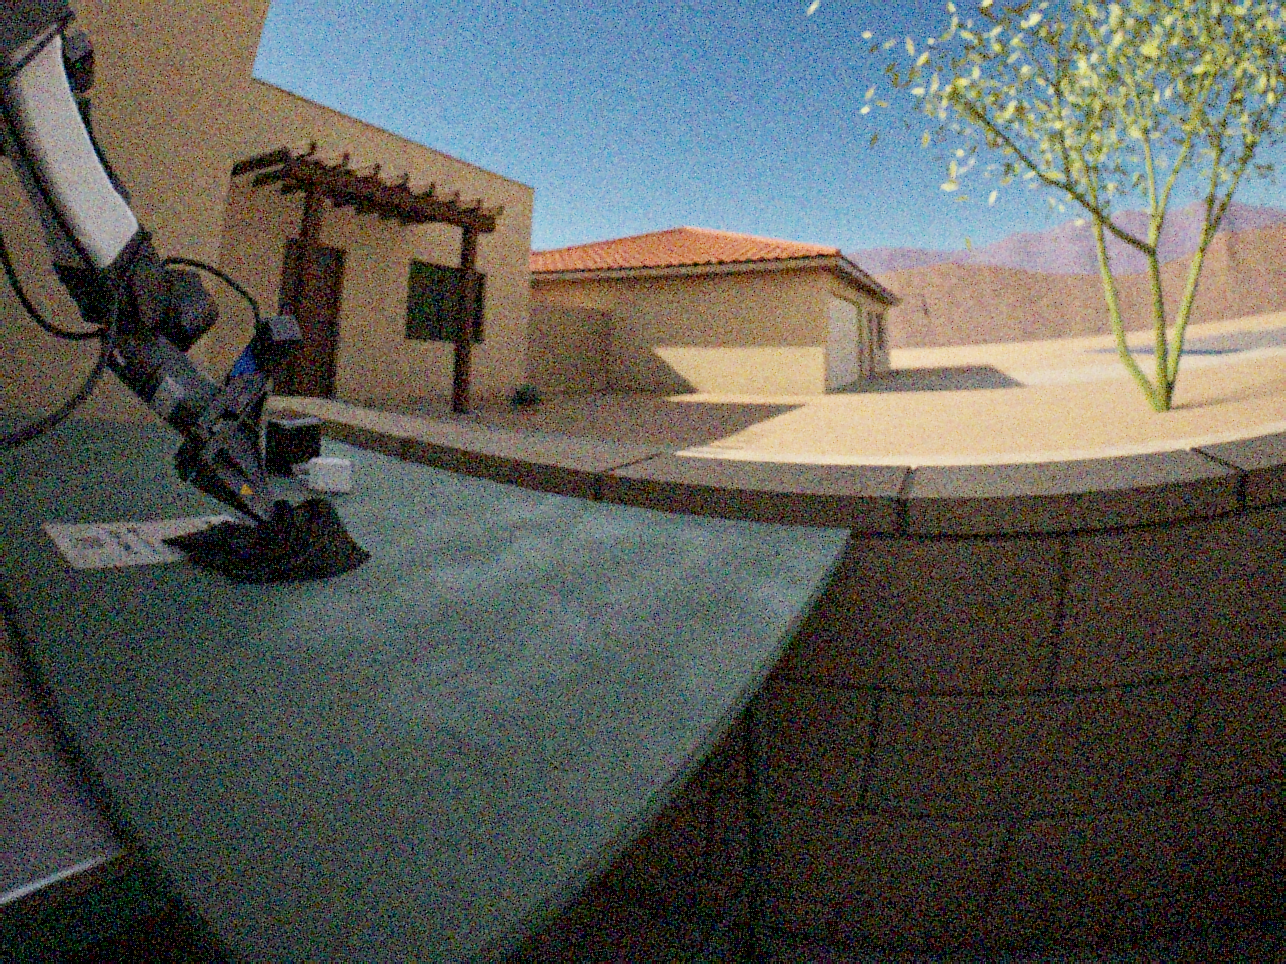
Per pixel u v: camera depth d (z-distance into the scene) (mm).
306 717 211
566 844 152
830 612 611
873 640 578
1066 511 521
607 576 474
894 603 581
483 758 207
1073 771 404
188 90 1040
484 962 86
